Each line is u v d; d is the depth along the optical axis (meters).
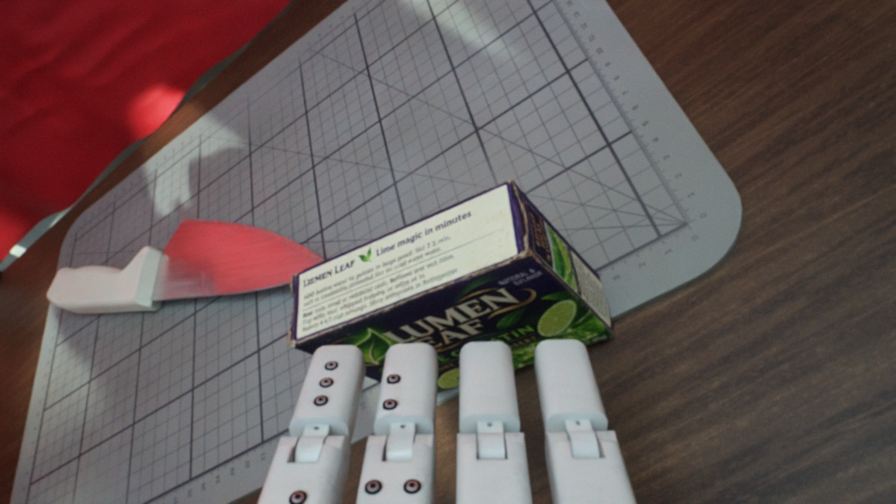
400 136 0.324
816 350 0.180
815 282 0.188
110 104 0.483
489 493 0.118
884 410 0.166
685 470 0.186
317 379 0.152
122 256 0.441
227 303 0.346
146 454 0.329
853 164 0.196
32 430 0.407
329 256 0.315
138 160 0.503
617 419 0.203
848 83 0.208
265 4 0.465
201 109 0.478
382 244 0.190
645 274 0.216
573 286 0.184
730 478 0.179
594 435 0.132
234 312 0.339
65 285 0.431
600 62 0.269
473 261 0.167
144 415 0.345
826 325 0.182
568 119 0.265
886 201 0.187
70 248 0.497
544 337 0.204
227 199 0.394
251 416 0.297
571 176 0.252
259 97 0.428
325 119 0.370
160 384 0.349
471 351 0.158
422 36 0.351
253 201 0.376
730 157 0.220
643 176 0.233
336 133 0.358
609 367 0.212
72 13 0.436
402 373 0.152
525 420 0.221
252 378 0.308
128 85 0.478
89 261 0.467
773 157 0.212
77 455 0.365
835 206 0.194
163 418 0.334
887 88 0.200
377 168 0.323
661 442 0.193
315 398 0.145
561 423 0.139
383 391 0.148
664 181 0.227
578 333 0.205
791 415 0.177
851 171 0.196
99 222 0.487
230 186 0.399
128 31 0.461
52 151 0.505
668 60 0.253
